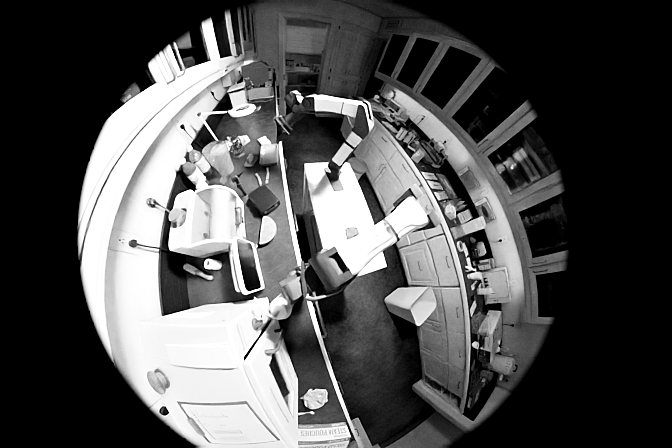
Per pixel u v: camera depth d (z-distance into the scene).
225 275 0.465
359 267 0.207
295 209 1.555
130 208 0.168
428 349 1.007
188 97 0.169
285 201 0.623
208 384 0.112
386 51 0.680
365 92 1.848
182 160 0.358
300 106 0.368
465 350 0.559
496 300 0.576
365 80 1.585
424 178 0.959
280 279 0.510
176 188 0.398
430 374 0.871
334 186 0.704
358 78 1.567
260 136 0.758
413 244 1.276
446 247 0.863
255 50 0.737
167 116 0.127
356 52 1.031
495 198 0.613
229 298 0.440
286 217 0.599
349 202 0.699
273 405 0.136
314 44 1.300
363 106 0.292
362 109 0.303
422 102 0.786
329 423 0.285
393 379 1.045
